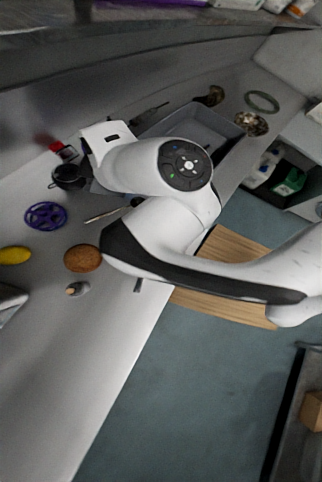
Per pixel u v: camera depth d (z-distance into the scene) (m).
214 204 0.264
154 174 0.161
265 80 1.258
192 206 0.224
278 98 1.255
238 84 1.056
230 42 0.810
